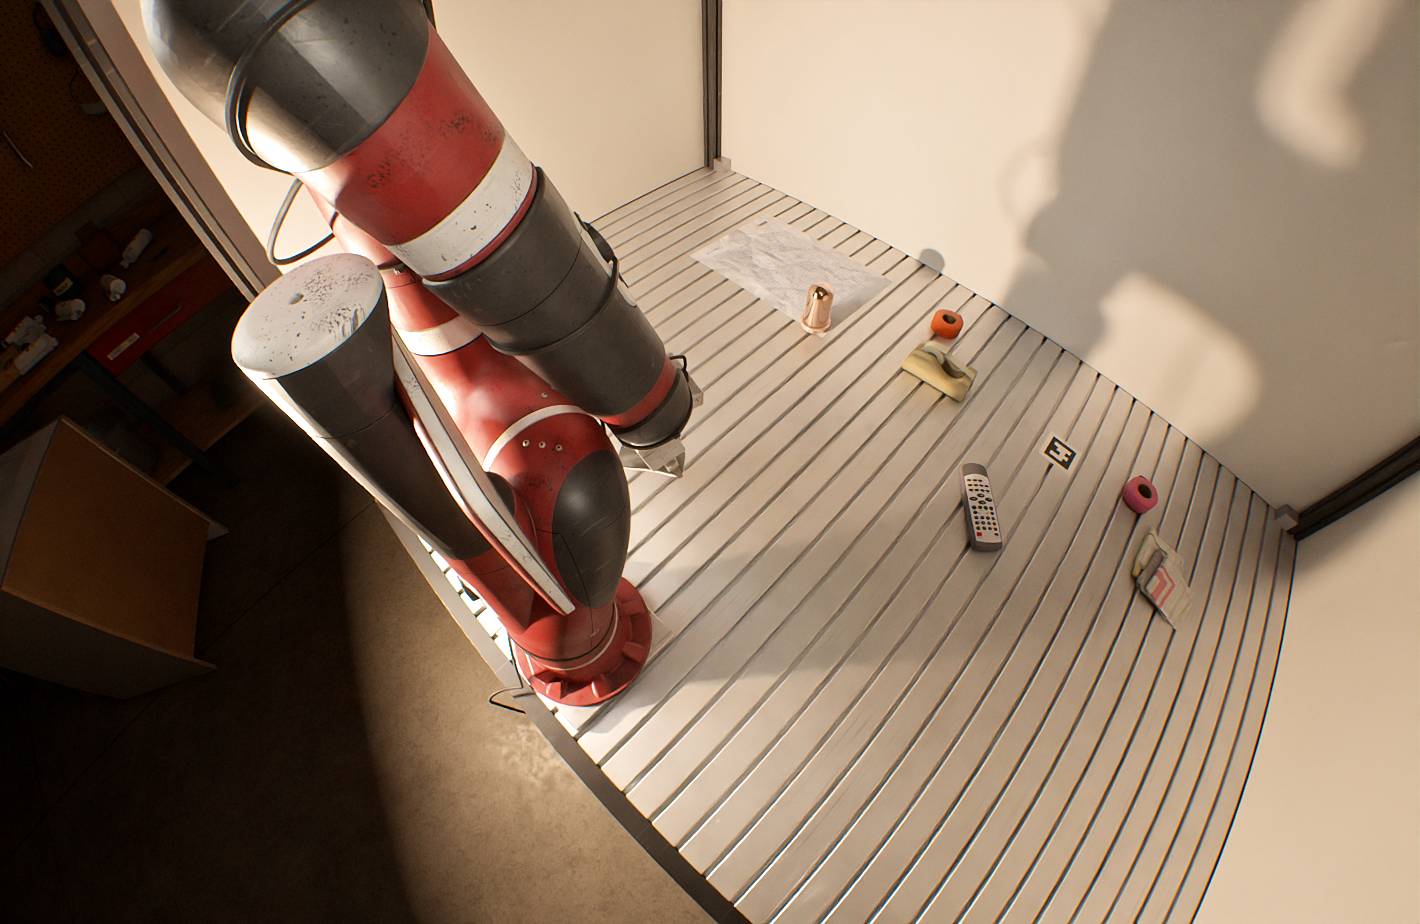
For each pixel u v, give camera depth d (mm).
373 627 1484
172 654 1203
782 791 644
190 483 1763
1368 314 519
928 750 655
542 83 922
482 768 1290
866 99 993
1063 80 694
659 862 591
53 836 986
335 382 199
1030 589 771
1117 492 863
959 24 746
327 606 1513
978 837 592
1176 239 726
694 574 797
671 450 701
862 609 761
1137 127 657
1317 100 417
